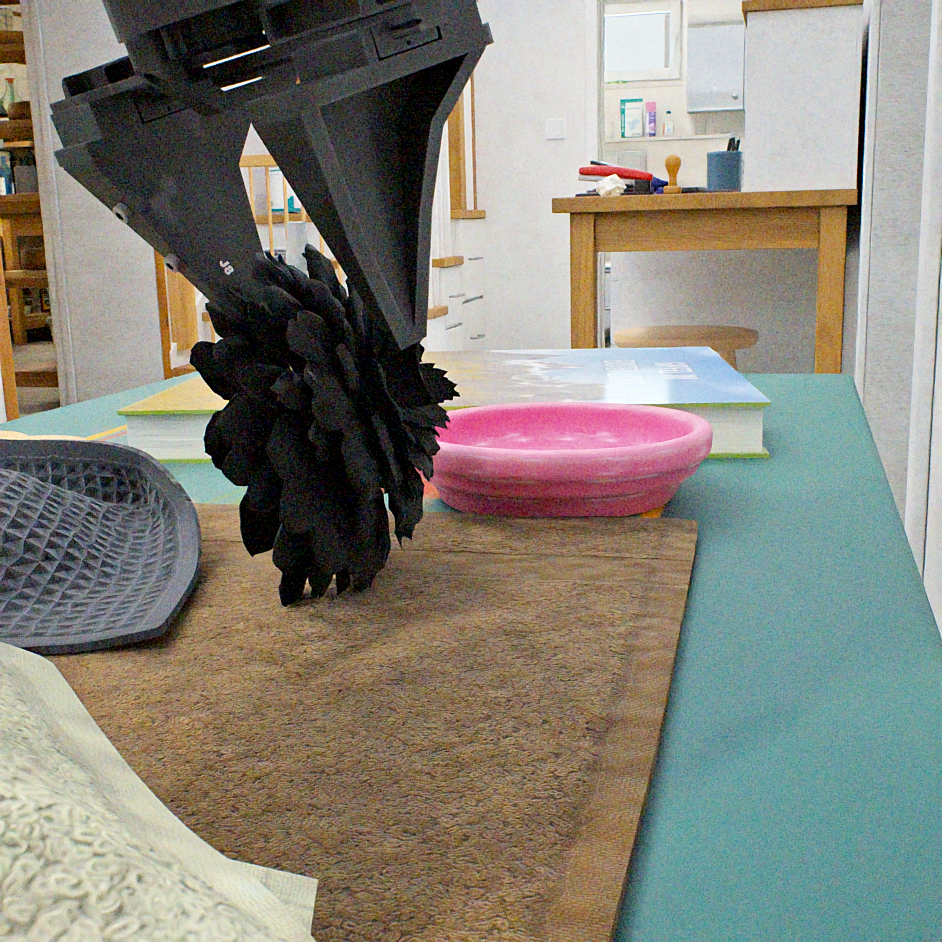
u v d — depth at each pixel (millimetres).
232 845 211
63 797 82
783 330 2811
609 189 2169
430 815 220
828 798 232
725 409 557
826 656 306
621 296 2889
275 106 279
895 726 264
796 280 2779
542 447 534
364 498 334
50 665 178
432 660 298
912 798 231
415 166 315
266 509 315
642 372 667
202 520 447
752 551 403
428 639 313
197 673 293
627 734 253
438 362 739
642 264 2860
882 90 1811
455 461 438
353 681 286
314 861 205
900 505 1934
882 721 267
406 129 314
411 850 208
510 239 5372
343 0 291
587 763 240
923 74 1792
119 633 311
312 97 269
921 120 1806
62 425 702
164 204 370
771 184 2087
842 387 774
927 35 1780
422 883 198
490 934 183
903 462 1919
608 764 239
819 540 415
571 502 437
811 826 222
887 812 226
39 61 4380
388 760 243
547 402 540
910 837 217
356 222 304
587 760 241
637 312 2887
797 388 775
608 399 571
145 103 366
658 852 214
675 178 2258
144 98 366
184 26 320
